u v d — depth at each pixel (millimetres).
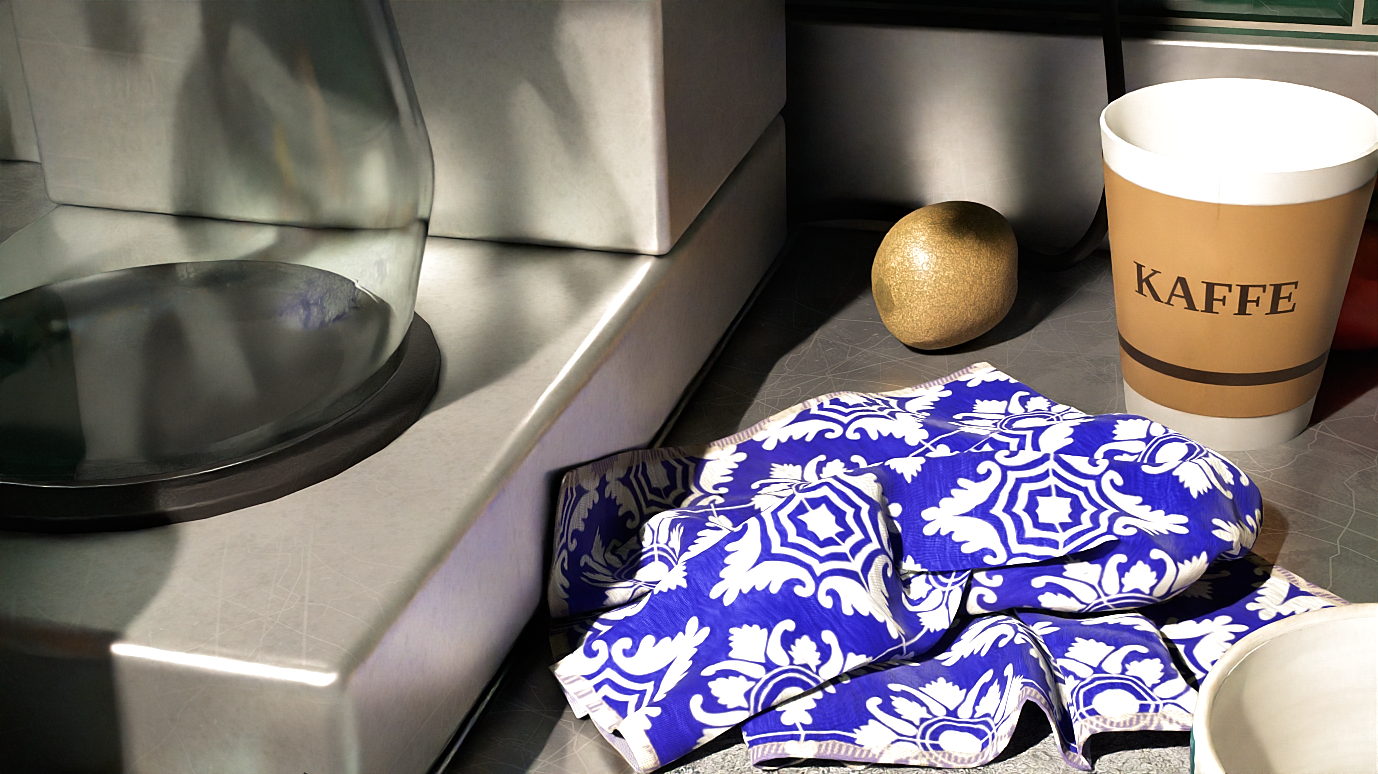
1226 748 342
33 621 448
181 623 445
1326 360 625
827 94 764
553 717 513
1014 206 761
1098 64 730
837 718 488
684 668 504
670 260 618
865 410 634
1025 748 487
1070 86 736
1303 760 359
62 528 480
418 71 609
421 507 486
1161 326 609
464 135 613
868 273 749
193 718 441
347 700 430
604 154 603
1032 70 737
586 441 557
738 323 716
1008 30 735
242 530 479
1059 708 491
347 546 471
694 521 553
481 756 500
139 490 490
